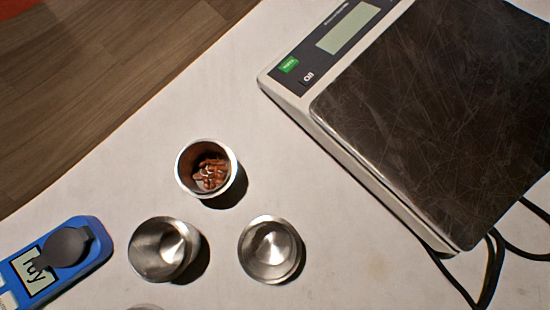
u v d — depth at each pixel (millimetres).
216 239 361
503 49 322
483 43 324
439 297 344
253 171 377
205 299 348
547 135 303
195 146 325
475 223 287
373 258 354
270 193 371
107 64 1399
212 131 388
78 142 1328
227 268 355
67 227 330
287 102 344
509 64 318
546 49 320
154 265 328
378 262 353
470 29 327
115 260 359
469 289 346
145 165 381
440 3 334
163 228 356
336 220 363
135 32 1430
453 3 334
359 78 319
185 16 1442
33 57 1409
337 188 371
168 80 1379
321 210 366
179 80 403
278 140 384
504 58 320
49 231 367
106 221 368
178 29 1429
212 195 313
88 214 370
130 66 1396
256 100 396
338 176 374
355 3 377
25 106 1364
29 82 1386
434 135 305
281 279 295
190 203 370
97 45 1419
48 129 1341
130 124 392
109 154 384
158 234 354
